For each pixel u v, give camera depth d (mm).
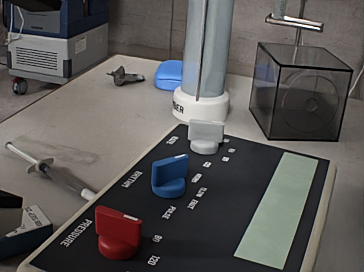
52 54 2637
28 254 273
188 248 218
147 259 209
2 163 368
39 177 354
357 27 3059
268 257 215
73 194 338
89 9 2777
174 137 323
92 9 2771
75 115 463
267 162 301
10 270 258
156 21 3532
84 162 381
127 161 388
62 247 210
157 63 636
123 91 532
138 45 3660
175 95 473
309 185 277
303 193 269
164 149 306
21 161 373
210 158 300
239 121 480
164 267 205
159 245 219
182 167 259
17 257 270
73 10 2552
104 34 2993
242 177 282
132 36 3647
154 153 300
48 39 2606
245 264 210
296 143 444
